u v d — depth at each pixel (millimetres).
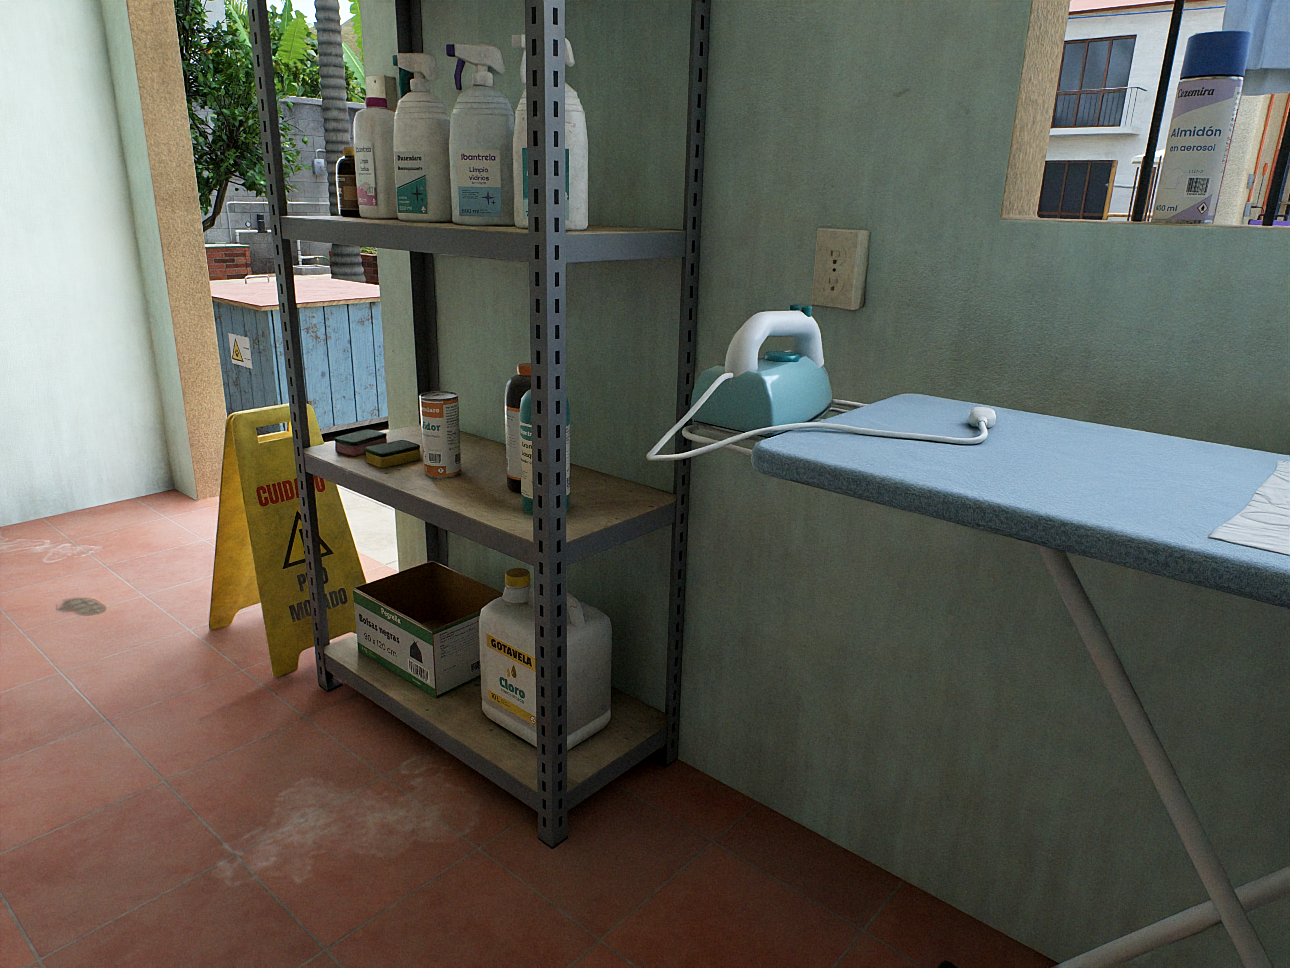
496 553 2088
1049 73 1185
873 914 1439
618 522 1505
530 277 1272
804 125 1325
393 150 1639
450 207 1563
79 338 3021
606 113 1572
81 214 2944
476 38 1748
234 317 3930
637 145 1542
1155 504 738
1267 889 852
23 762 1767
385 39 1937
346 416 4108
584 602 1913
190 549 2819
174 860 1519
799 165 1345
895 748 1465
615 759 1658
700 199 1470
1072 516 705
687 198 1490
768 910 1442
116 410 3161
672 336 1585
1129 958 961
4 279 2824
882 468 820
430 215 1552
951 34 1159
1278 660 1070
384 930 1386
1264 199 8028
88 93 2883
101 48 2882
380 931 1384
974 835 1402
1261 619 1073
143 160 2908
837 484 829
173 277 3019
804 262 1377
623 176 1578
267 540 2082
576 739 1680
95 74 2886
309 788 1710
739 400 968
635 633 1827
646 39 1480
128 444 3217
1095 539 686
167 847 1549
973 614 1320
